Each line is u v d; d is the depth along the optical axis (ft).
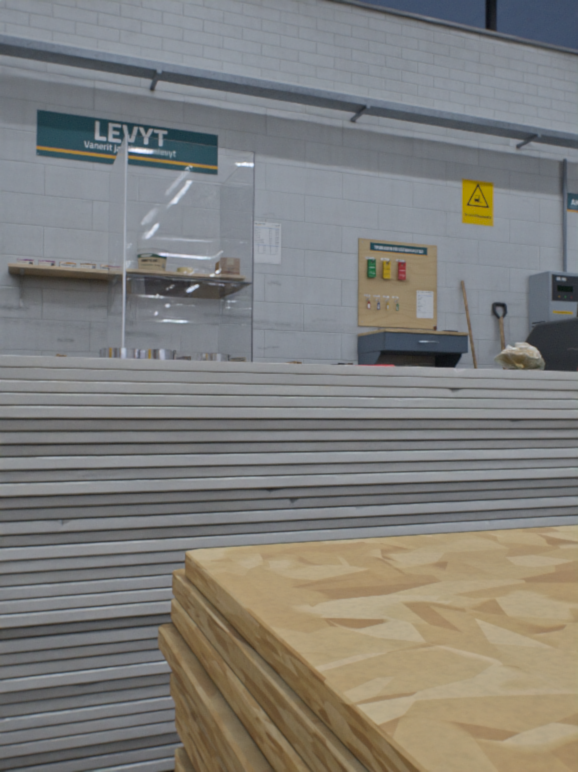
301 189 17.372
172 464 2.628
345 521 2.887
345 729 0.536
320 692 0.581
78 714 2.503
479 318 19.055
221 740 0.733
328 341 17.528
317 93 16.643
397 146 18.314
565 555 1.056
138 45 16.085
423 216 18.533
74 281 15.492
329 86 17.692
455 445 3.066
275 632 0.690
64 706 2.499
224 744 0.722
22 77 15.218
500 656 0.630
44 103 15.360
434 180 18.671
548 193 19.934
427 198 18.586
